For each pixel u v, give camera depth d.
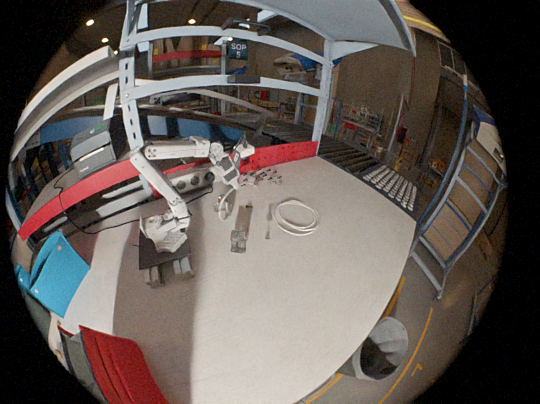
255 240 0.434
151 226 0.299
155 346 0.180
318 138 0.897
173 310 0.259
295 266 0.372
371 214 0.540
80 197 0.313
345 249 0.411
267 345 0.222
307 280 0.341
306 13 0.265
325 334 0.231
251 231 0.460
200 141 0.277
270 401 0.115
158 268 0.304
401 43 0.166
